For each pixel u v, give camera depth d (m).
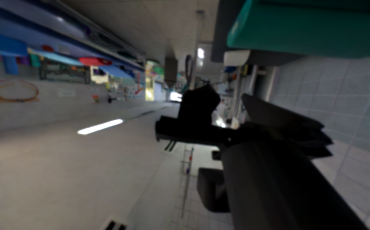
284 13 0.262
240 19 0.305
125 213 1.018
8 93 2.191
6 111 2.196
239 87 1.607
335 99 0.464
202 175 0.106
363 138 0.402
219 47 0.571
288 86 0.742
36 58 2.297
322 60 0.586
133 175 1.466
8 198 1.029
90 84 3.723
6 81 2.151
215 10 0.862
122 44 1.553
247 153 0.052
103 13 1.061
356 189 0.402
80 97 3.475
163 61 2.559
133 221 0.965
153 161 1.798
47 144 1.920
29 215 0.922
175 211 1.085
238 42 0.355
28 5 0.487
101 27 1.331
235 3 0.297
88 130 2.537
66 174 1.361
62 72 2.962
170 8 0.896
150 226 0.944
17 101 2.263
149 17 1.040
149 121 3.976
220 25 0.396
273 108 0.099
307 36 0.301
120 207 1.064
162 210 1.081
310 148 0.088
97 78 2.451
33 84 2.493
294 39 0.315
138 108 6.199
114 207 1.058
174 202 0.877
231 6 0.308
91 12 1.067
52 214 0.947
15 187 1.135
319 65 0.598
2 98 2.091
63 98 3.059
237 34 0.323
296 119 0.080
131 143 2.287
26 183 1.190
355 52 0.334
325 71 0.563
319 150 0.086
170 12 0.941
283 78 0.864
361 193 0.389
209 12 0.890
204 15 0.930
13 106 2.269
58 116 3.004
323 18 0.261
